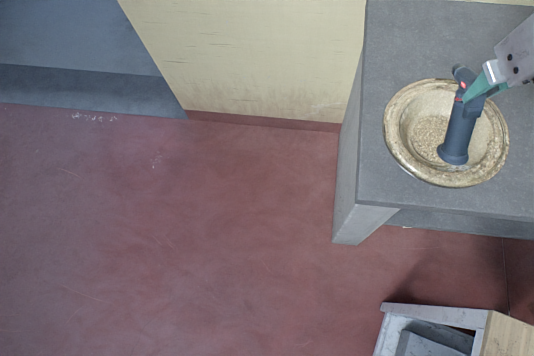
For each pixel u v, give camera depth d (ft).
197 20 3.407
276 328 4.459
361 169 2.368
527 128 2.443
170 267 4.743
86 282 4.703
